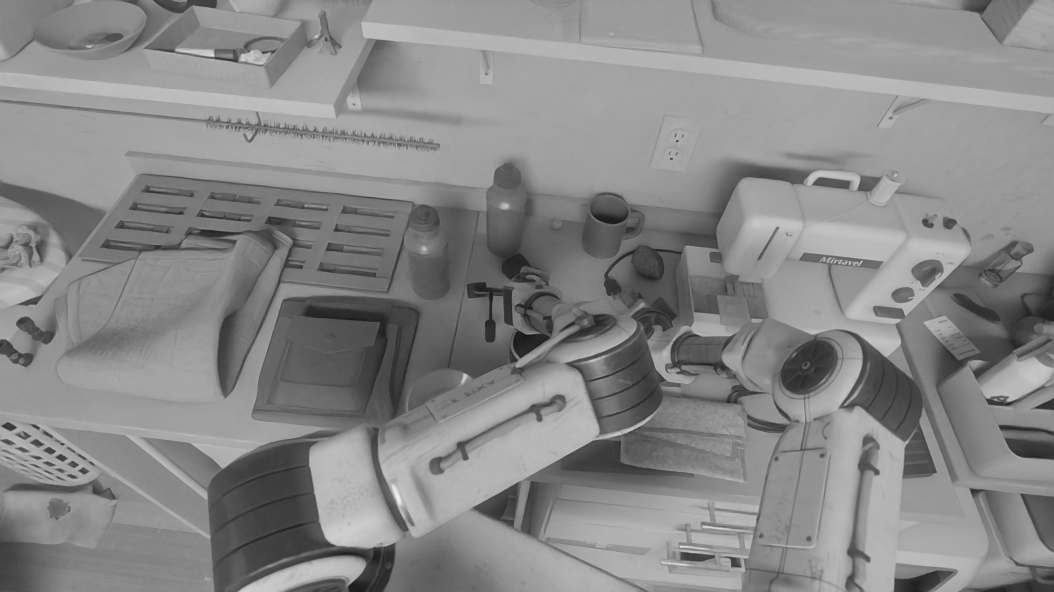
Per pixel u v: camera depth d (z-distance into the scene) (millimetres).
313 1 783
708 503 905
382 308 955
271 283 967
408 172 1101
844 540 364
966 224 1077
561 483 839
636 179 1064
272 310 964
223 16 706
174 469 1271
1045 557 1300
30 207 1284
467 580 493
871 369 419
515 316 739
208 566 1535
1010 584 1519
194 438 830
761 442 871
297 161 1103
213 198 1119
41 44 633
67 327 910
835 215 793
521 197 975
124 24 701
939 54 654
